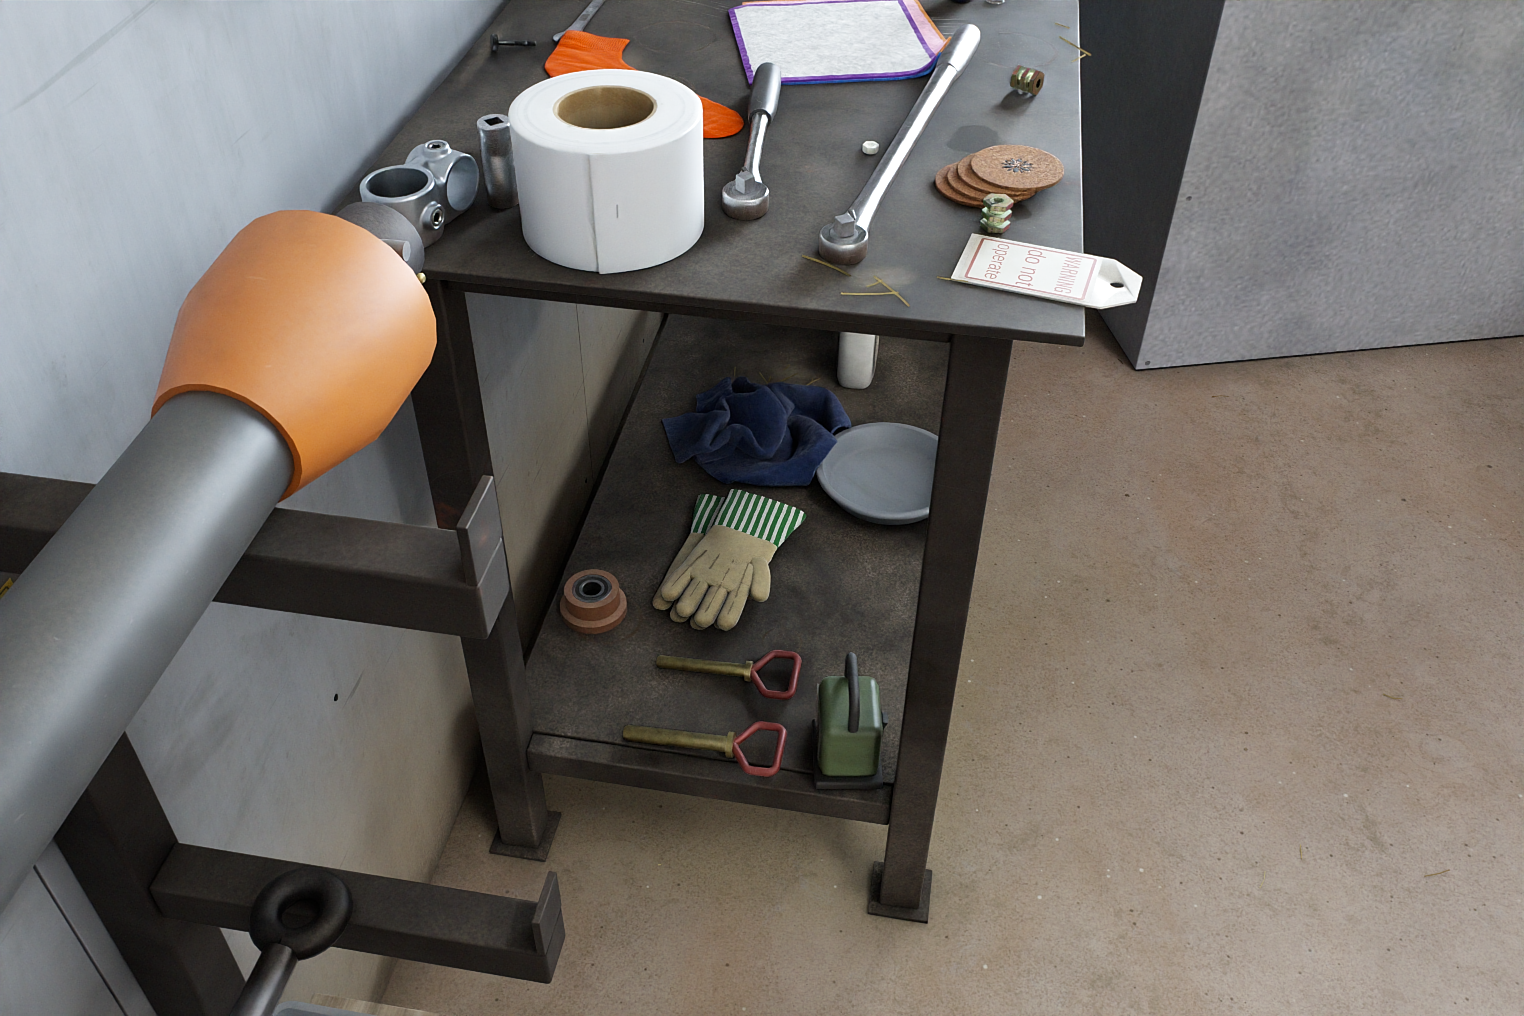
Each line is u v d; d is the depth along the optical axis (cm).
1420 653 198.0
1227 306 244.4
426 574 66.5
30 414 82.2
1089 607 204.6
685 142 103.2
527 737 158.6
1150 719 188.0
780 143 124.5
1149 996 156.5
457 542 68.3
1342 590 207.9
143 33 88.6
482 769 180.4
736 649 170.5
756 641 171.6
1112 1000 156.1
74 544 56.9
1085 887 167.5
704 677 166.9
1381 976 158.7
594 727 160.7
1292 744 184.9
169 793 103.4
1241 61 212.0
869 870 169.1
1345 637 200.3
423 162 110.4
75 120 83.0
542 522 196.4
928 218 114.1
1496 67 220.2
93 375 87.8
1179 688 192.4
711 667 166.0
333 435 68.8
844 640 171.8
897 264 108.3
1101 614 203.5
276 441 65.7
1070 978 158.1
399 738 150.2
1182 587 208.1
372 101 123.7
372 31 122.0
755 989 156.7
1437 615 204.0
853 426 205.7
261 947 87.7
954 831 173.6
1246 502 223.5
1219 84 214.1
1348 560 213.0
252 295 67.6
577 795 177.4
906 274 107.2
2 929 85.5
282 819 123.4
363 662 137.5
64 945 92.3
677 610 172.1
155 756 100.8
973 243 110.5
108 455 90.5
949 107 130.6
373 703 141.5
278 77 106.5
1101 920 164.0
